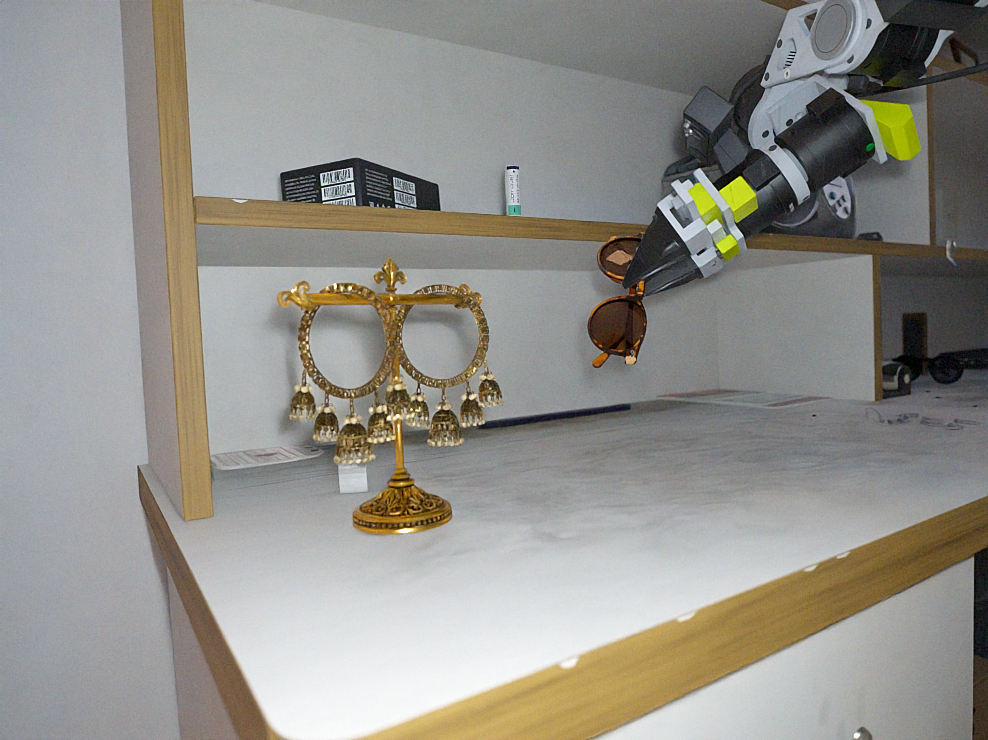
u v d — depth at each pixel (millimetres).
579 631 272
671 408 972
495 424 851
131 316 693
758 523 405
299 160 775
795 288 1035
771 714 349
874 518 403
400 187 666
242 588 335
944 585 450
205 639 328
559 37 874
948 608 454
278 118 761
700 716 319
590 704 255
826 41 474
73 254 664
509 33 856
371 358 827
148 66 484
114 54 680
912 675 429
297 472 623
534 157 953
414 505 428
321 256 683
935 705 447
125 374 691
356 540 407
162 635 714
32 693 651
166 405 512
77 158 665
